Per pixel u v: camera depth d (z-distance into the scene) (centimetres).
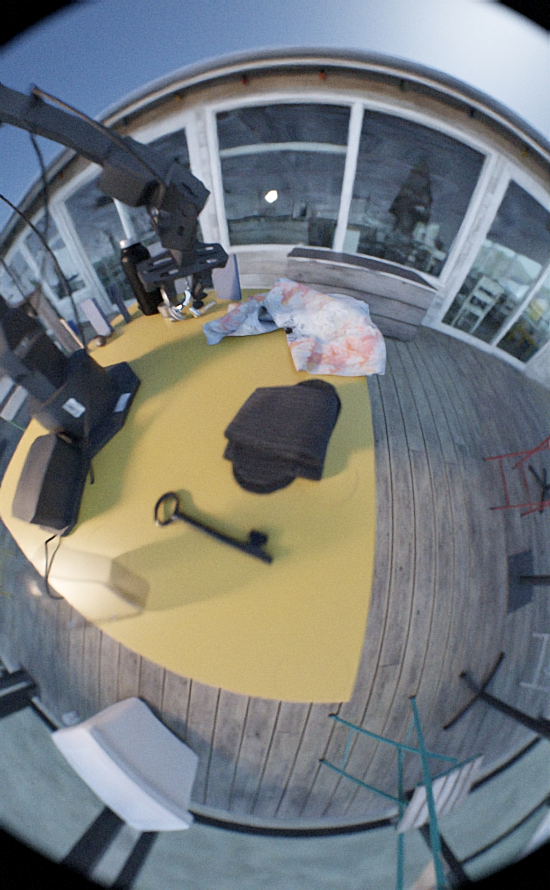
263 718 33.9
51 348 13.3
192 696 37.3
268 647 10.7
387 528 80.5
